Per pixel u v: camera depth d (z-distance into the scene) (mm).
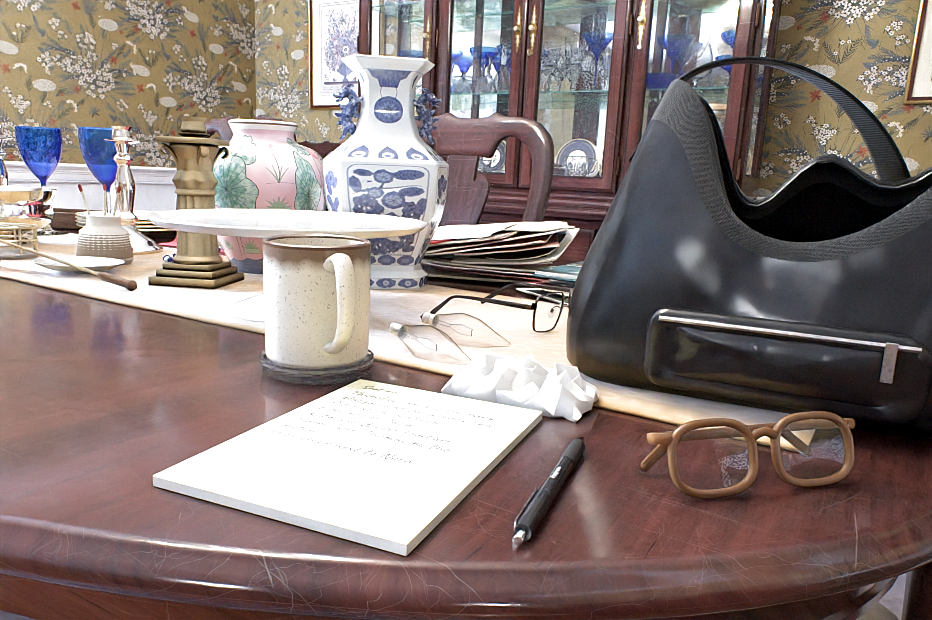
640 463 417
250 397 504
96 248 1066
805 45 2338
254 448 398
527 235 1114
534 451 428
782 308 490
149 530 317
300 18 3435
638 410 504
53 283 903
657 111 559
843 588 325
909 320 459
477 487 375
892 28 2211
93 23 2903
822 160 594
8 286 886
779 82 2392
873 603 441
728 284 508
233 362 591
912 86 2187
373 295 928
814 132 2359
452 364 603
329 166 947
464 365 558
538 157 1381
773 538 336
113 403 479
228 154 959
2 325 682
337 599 289
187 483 351
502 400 505
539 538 325
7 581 380
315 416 454
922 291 458
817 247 488
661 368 517
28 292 853
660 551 319
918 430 467
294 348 533
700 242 518
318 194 1055
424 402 491
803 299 486
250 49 3592
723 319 494
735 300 504
